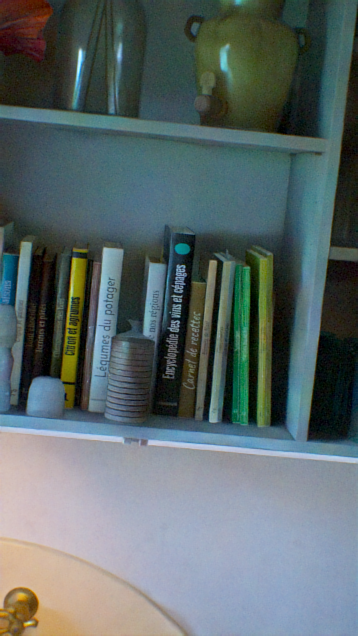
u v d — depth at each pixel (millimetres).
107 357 1971
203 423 1979
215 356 1983
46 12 1923
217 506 2295
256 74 1922
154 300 1993
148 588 2306
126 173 2213
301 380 1913
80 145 2203
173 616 2315
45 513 2278
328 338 2269
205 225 2232
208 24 1942
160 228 2228
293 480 2297
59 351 1975
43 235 2218
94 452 2270
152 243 2231
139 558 2298
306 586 2323
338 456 1927
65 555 2267
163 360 1987
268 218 2237
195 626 2320
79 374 1997
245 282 1968
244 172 2225
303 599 2326
